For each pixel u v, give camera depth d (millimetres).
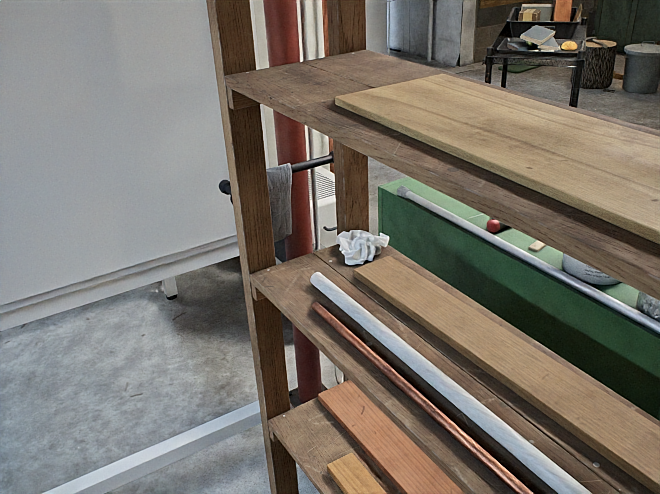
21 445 2190
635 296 1249
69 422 2277
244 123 1149
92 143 1363
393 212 1742
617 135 724
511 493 798
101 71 1315
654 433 849
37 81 1260
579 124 762
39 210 1362
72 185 1377
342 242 1345
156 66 1369
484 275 1492
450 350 1048
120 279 1543
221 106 1143
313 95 961
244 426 1960
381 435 1401
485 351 1013
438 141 737
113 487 1788
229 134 1150
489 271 1472
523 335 1075
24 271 1397
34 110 1278
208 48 1413
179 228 1553
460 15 6278
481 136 739
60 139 1326
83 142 1353
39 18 1218
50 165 1336
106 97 1341
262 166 1205
